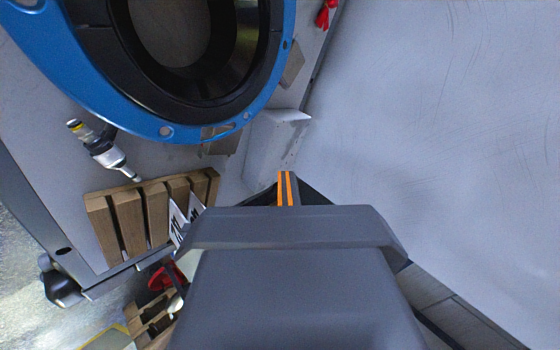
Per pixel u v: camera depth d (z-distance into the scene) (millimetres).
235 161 304
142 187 182
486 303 279
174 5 124
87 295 213
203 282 58
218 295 55
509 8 184
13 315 674
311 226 75
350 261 63
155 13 119
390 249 69
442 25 231
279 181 130
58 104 107
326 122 395
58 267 177
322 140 414
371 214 80
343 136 378
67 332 979
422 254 335
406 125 298
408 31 259
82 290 206
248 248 69
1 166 99
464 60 227
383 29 279
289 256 66
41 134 108
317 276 59
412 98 282
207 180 236
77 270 184
